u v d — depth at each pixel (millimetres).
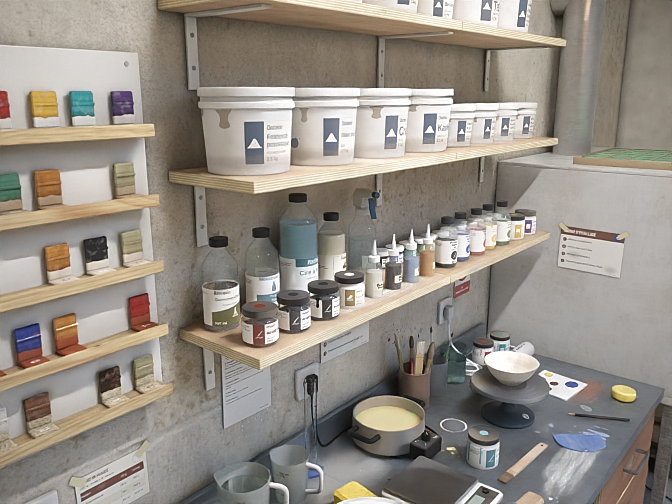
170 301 1238
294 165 1265
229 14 1172
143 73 1113
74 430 1043
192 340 1233
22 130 904
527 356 1822
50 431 1021
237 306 1245
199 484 1372
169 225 1207
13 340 989
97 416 1073
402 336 1940
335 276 1369
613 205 2042
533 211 2090
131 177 1095
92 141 1040
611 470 1583
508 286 2338
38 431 1019
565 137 2470
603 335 2142
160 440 1270
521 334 2340
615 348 2124
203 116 1113
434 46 1835
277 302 1233
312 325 1273
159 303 1218
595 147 2850
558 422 1789
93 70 1022
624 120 3313
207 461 1381
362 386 1819
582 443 1672
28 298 948
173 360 1265
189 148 1215
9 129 922
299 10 1117
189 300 1275
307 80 1442
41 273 1007
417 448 1579
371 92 1345
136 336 1109
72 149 1015
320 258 1482
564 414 1834
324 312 1291
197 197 1237
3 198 932
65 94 993
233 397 1409
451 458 1613
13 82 929
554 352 2269
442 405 1887
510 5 1780
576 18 2361
